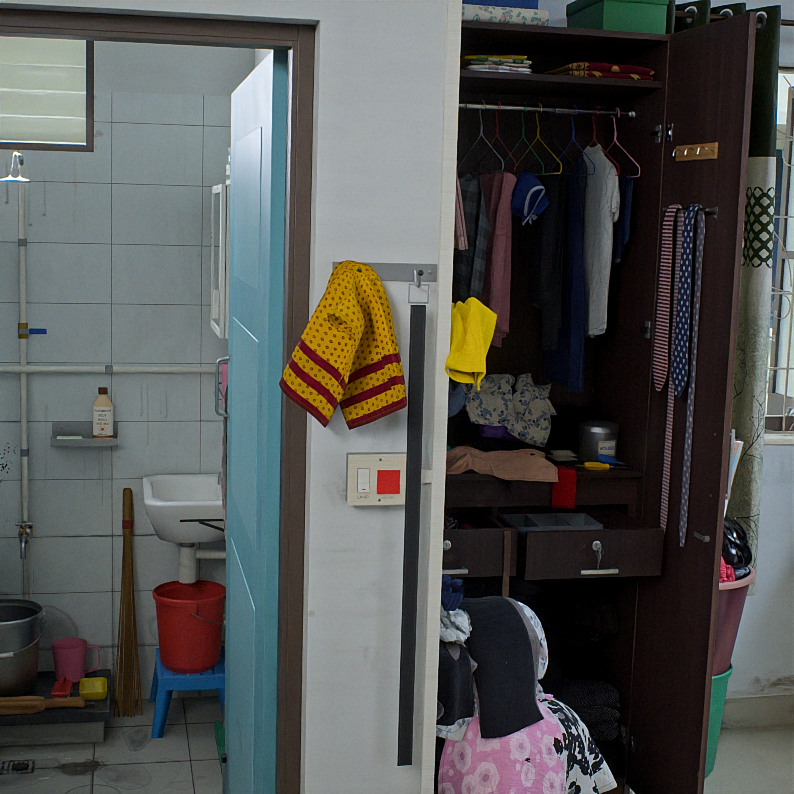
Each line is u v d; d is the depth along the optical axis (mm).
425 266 2276
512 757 2595
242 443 2898
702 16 3830
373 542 2335
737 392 4140
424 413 2319
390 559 2347
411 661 2344
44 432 4283
